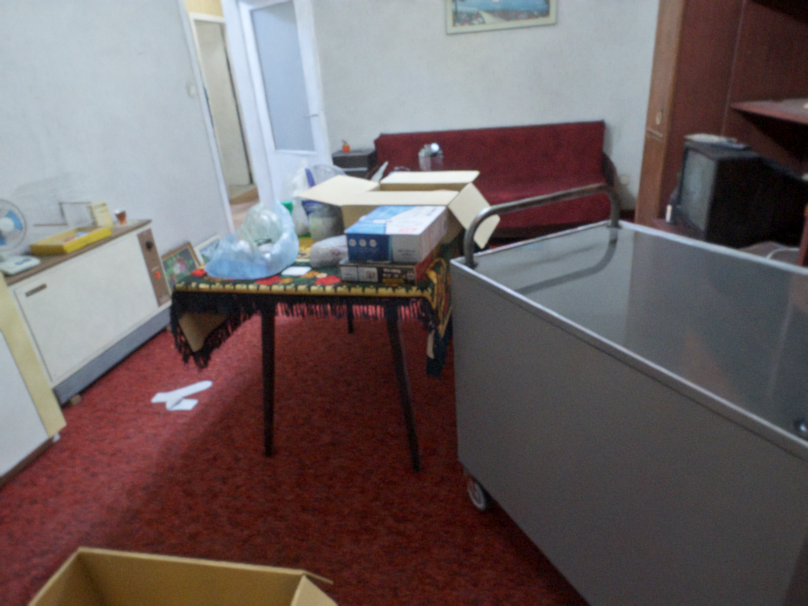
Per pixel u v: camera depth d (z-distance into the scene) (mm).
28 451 1970
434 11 4060
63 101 2601
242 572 713
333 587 1436
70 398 2389
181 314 1599
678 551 892
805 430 670
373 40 4231
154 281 2928
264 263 1563
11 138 2332
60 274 2315
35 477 1955
